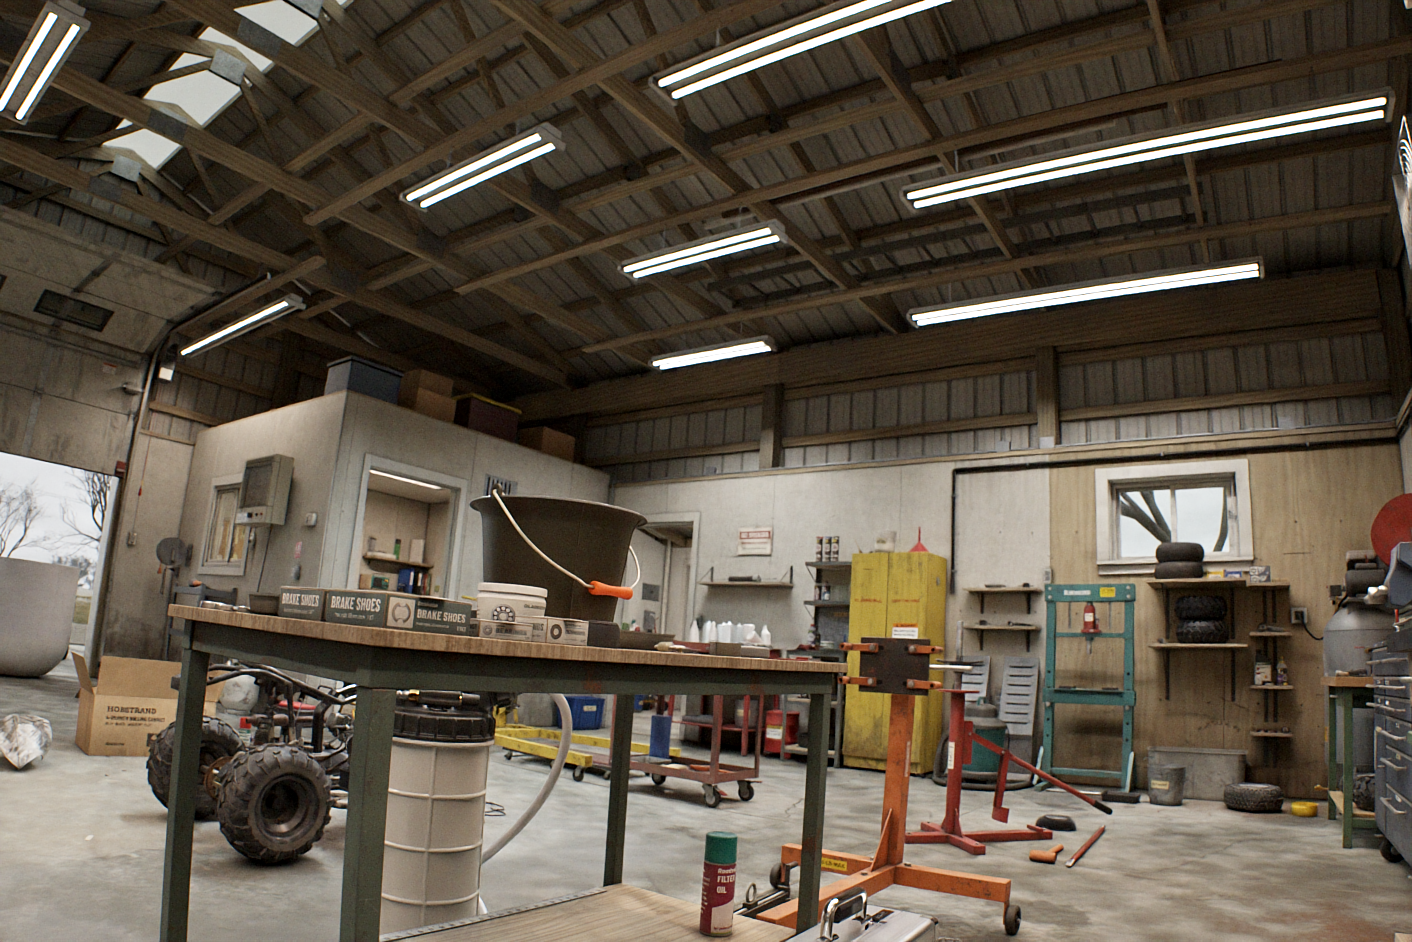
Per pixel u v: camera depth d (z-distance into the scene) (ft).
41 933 5.069
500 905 7.574
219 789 7.638
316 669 2.984
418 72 19.859
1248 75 11.221
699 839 11.319
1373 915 7.514
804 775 18.546
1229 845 11.315
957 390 22.623
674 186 21.673
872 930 4.295
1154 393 19.550
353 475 20.331
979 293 22.373
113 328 22.738
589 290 26.557
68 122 21.883
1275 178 16.420
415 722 5.907
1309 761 15.508
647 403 28.875
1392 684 9.025
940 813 14.261
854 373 24.442
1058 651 19.112
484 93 20.108
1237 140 11.416
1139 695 17.845
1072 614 19.105
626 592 4.728
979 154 15.272
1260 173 16.444
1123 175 17.676
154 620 24.402
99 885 6.235
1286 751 15.816
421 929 4.578
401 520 32.896
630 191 17.561
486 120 14.234
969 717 18.113
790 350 26.137
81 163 23.196
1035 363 21.356
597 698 26.327
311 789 8.143
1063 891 9.055
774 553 24.167
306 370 30.020
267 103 21.795
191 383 26.449
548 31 12.221
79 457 22.475
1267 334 18.095
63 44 10.338
